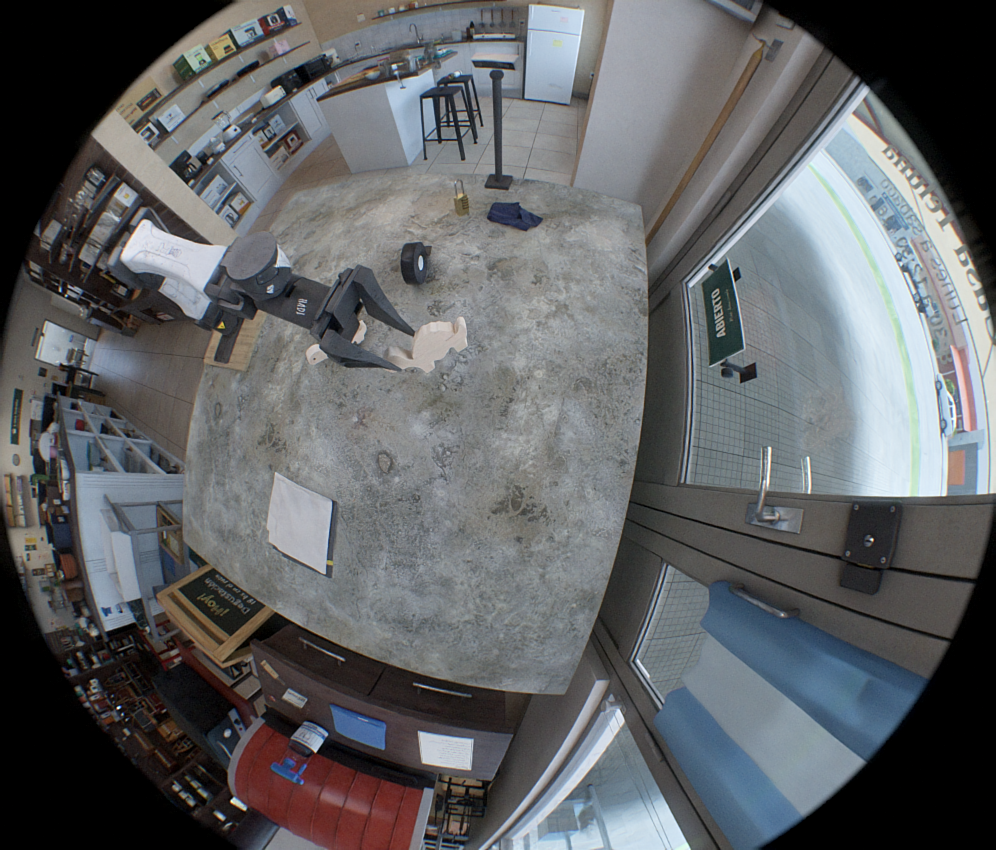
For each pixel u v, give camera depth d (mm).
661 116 398
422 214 530
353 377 479
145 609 415
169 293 229
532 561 434
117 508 490
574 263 504
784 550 270
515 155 1681
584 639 410
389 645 412
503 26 926
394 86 925
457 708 517
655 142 503
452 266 506
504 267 504
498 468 455
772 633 203
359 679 533
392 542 440
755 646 225
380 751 406
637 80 302
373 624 418
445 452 459
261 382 483
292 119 1293
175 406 1449
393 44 1087
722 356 472
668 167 581
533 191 537
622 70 285
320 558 425
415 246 422
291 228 546
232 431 470
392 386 475
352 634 414
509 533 441
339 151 1802
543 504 446
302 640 566
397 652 409
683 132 421
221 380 488
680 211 614
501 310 491
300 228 543
